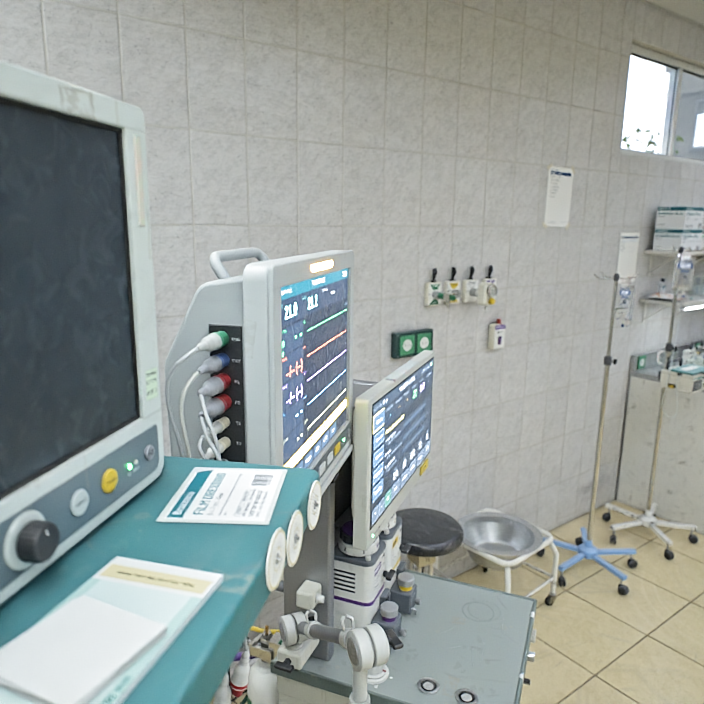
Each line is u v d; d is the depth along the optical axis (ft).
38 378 1.451
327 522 4.146
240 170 6.799
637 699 7.811
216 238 6.771
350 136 7.593
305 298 2.756
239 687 2.412
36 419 1.452
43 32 5.448
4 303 1.333
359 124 7.642
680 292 13.558
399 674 4.258
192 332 2.494
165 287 6.522
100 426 1.709
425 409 4.913
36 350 1.439
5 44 5.291
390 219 8.212
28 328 1.409
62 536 1.537
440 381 9.372
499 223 9.542
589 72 10.227
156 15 5.985
